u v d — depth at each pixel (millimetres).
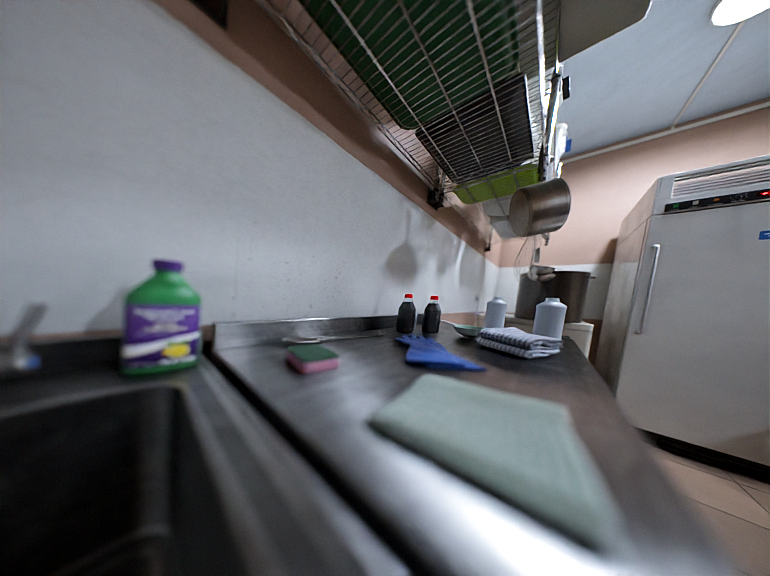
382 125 724
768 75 1365
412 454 172
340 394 267
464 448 167
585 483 141
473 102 660
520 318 1546
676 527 126
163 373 303
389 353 480
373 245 815
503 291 2554
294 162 545
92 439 238
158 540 274
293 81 518
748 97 1507
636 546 114
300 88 532
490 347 587
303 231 588
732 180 1068
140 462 269
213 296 451
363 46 497
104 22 309
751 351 1019
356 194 717
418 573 111
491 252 2238
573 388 337
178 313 309
